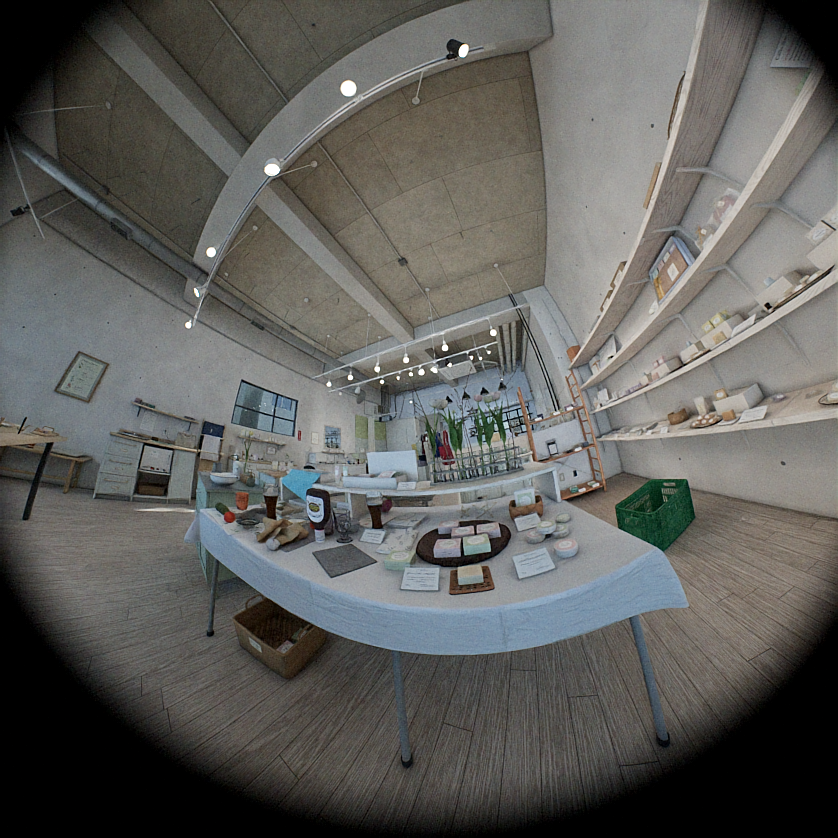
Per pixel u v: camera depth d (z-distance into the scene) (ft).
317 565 0.967
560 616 0.372
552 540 1.119
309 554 1.121
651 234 1.866
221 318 7.910
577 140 2.609
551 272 9.522
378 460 3.822
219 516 1.154
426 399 24.834
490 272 10.409
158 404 3.474
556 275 9.031
